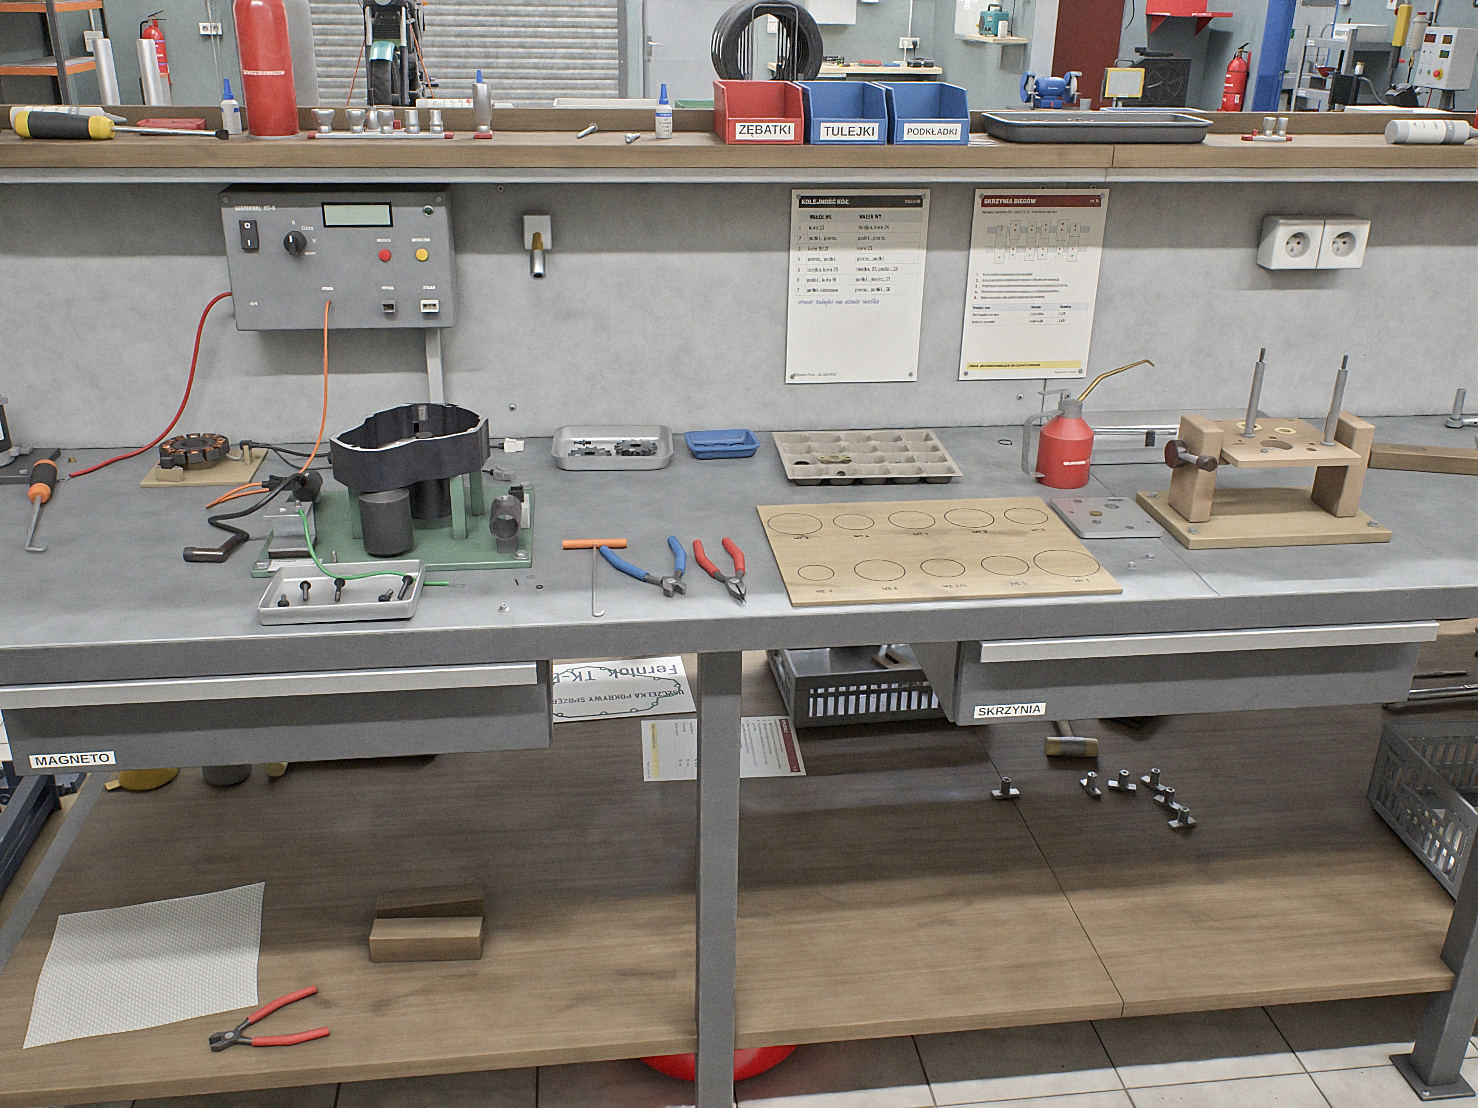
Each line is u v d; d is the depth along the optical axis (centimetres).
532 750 247.6
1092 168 185.0
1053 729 257.8
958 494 185.9
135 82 1002.2
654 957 196.4
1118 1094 202.1
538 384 201.7
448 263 183.5
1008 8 882.9
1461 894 193.9
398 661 146.6
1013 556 164.9
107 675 142.8
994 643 155.0
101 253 186.1
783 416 208.8
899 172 181.8
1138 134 184.0
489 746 155.5
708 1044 181.4
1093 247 203.8
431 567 158.9
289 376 196.4
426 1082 201.9
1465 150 189.2
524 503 169.3
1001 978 193.5
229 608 149.3
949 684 164.2
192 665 143.6
